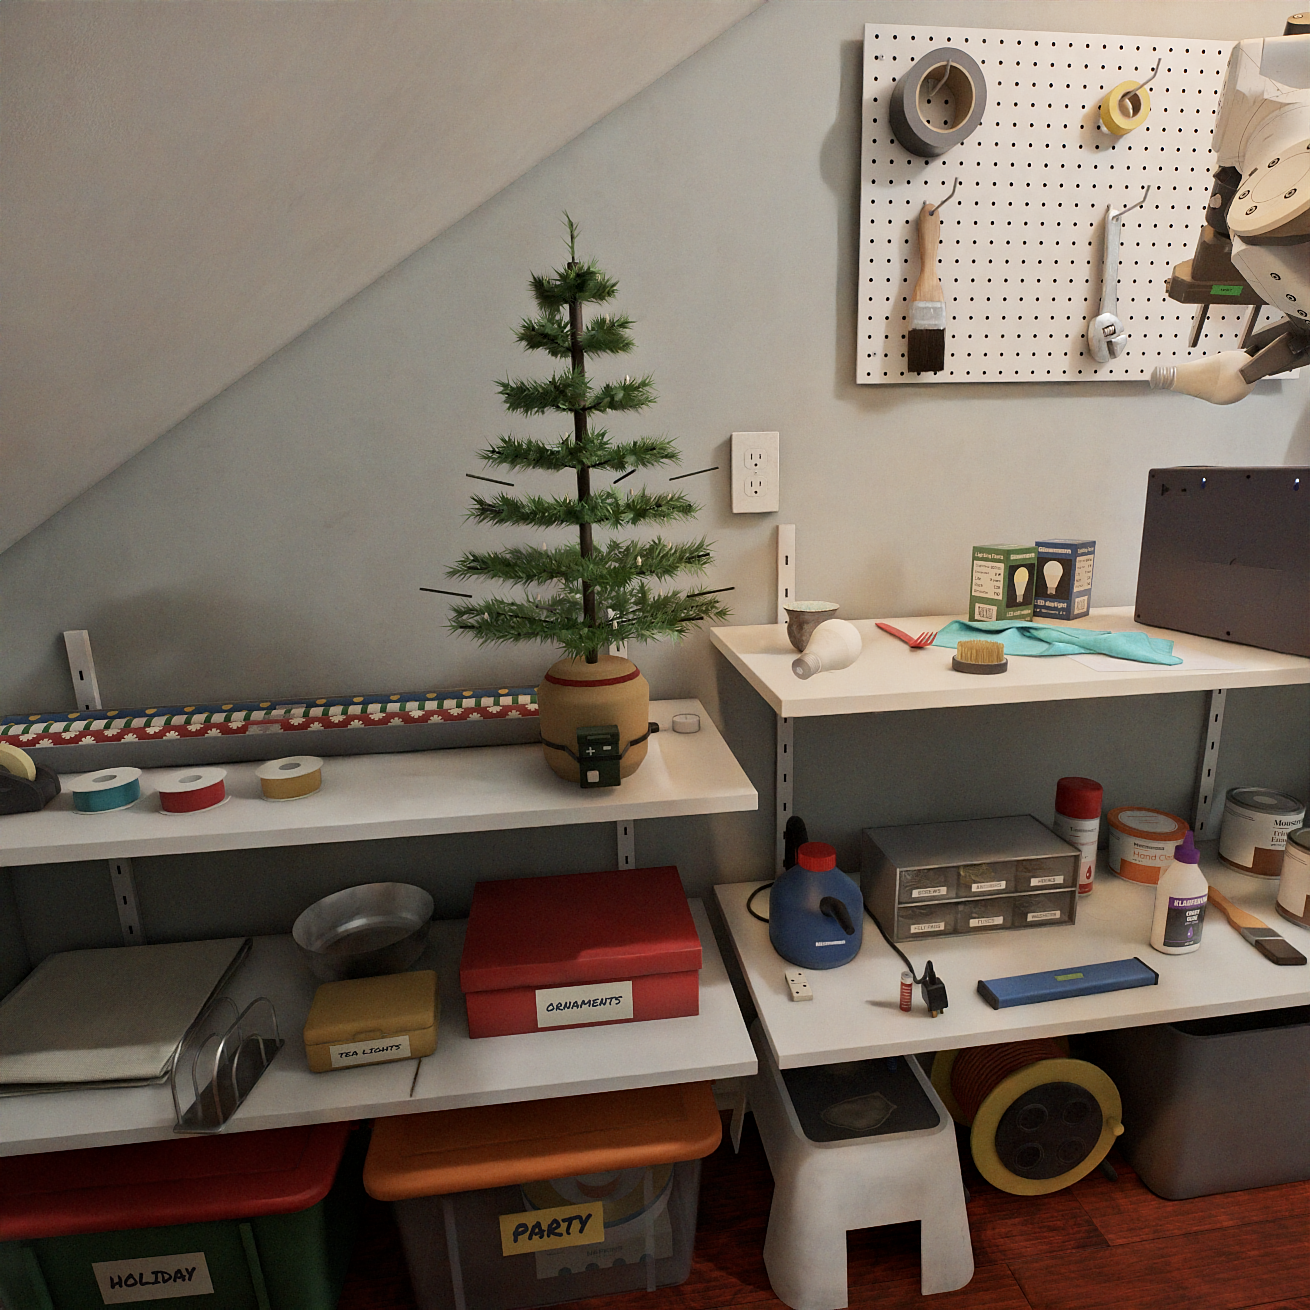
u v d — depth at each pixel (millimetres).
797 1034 982
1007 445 1253
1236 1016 1417
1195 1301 1064
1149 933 1167
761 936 1190
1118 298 1202
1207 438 1292
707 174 1116
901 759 1349
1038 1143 1195
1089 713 1374
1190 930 1105
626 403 840
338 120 685
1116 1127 1194
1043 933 1176
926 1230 1079
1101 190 1165
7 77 437
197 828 840
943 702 875
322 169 741
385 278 1095
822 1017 1011
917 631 1172
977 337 1189
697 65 1085
